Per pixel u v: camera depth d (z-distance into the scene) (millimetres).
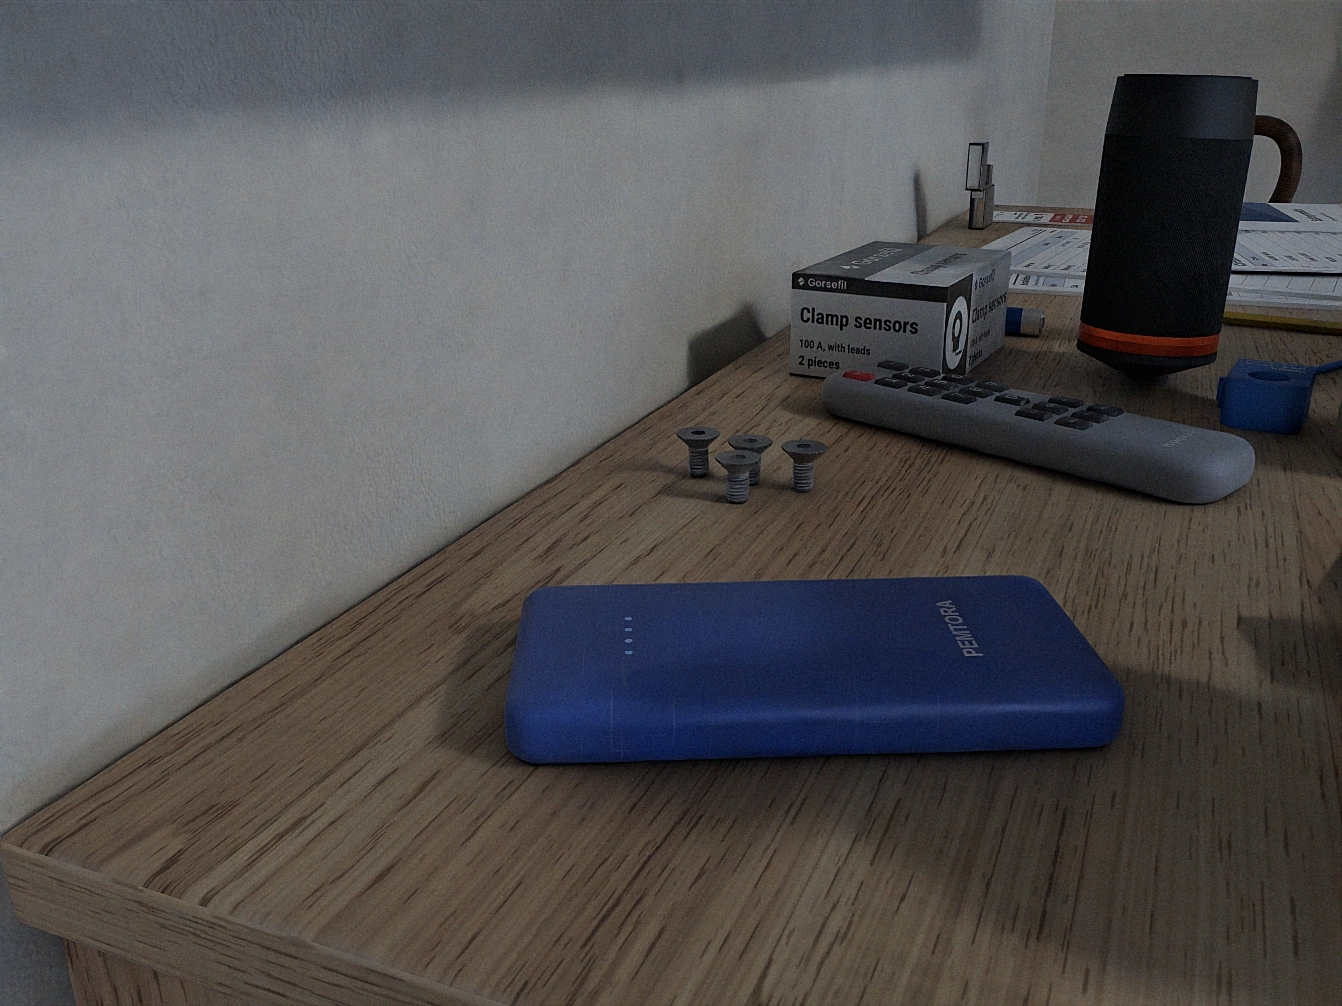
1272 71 1647
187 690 322
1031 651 286
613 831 248
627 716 265
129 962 260
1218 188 518
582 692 269
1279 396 492
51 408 272
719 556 382
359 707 296
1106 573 368
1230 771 268
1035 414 458
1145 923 222
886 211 964
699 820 252
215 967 232
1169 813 253
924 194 1086
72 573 283
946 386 498
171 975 239
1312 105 1642
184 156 298
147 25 283
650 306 566
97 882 238
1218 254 529
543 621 303
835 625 300
